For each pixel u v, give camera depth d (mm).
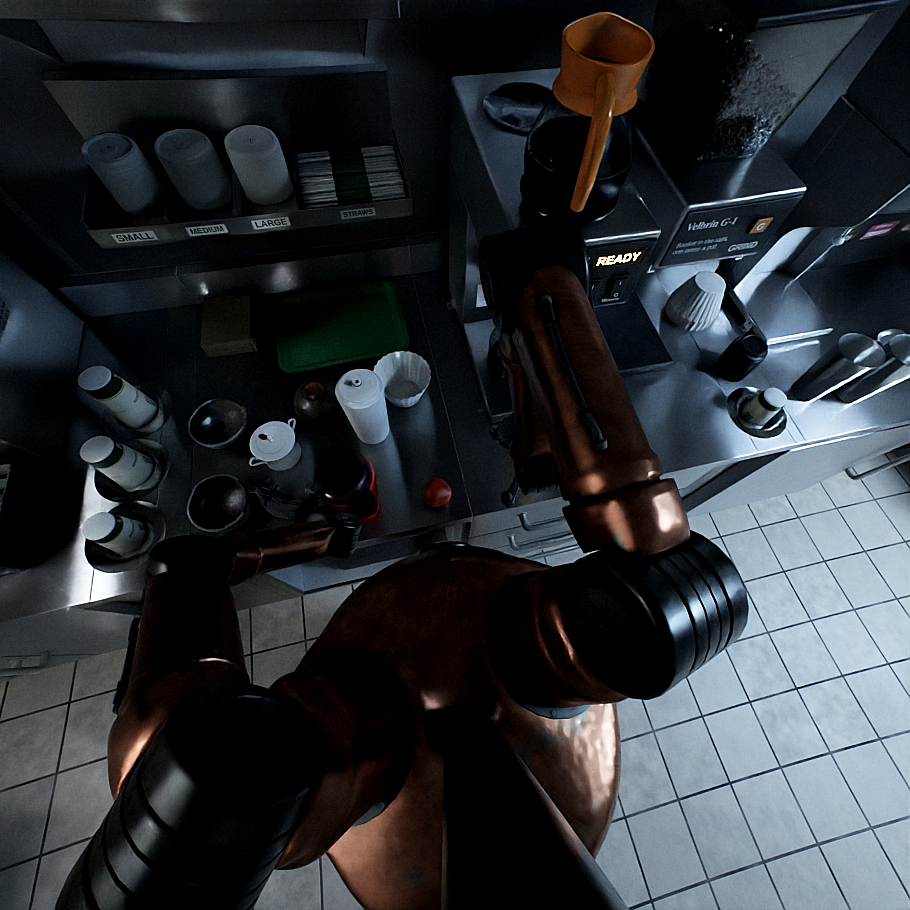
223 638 398
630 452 330
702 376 1179
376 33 825
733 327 1261
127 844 239
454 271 1122
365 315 1214
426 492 952
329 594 1761
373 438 1014
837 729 1639
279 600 1572
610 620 318
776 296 1274
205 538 562
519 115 752
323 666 412
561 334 361
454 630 467
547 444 575
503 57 903
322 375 1126
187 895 236
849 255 1352
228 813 240
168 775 244
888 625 1808
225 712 286
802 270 1280
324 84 849
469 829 143
